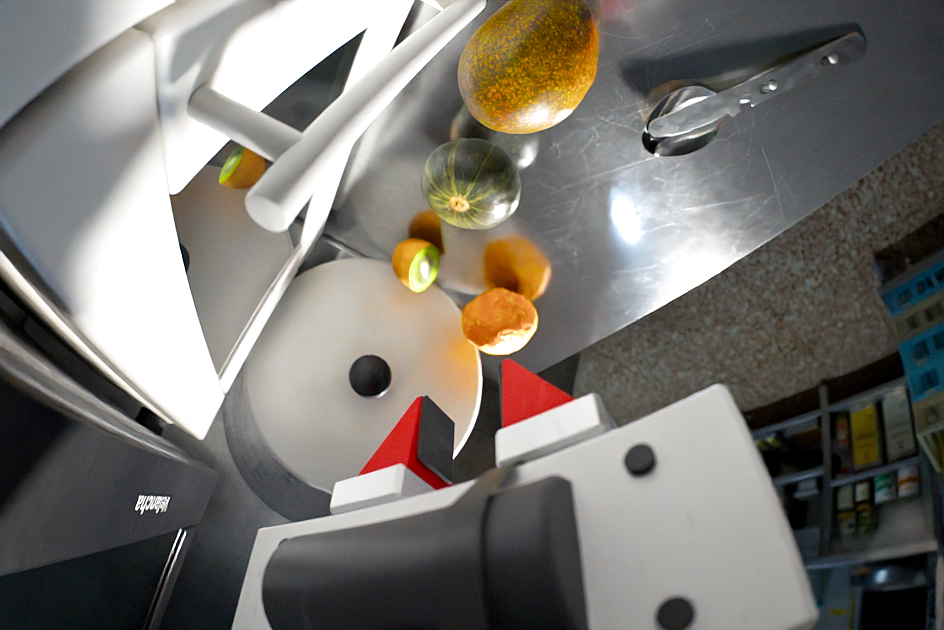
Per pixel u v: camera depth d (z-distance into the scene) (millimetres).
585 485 73
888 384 1149
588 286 408
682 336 1665
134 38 55
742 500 52
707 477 59
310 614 66
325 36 141
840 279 1093
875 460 1110
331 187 349
